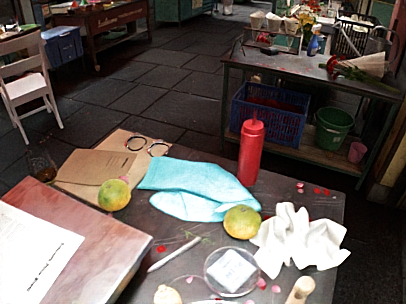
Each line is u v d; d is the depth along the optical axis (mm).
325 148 1961
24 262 397
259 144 635
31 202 500
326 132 1871
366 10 5054
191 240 584
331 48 1924
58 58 3102
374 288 1286
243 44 1976
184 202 665
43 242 430
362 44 1807
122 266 406
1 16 3400
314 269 529
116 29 4524
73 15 3301
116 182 629
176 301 452
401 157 1513
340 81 1523
